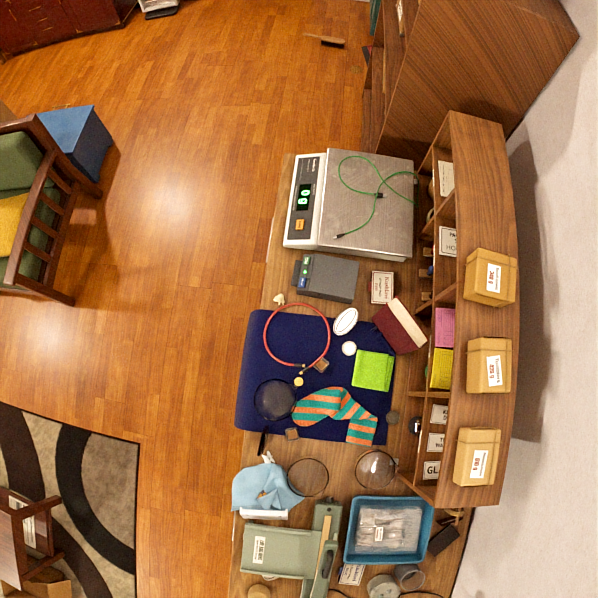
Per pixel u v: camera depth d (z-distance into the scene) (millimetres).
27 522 1609
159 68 2350
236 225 2104
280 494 1125
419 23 774
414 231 1295
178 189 2149
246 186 2148
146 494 1838
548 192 928
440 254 1065
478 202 904
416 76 988
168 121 2247
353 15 2460
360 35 2406
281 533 1051
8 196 1703
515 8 616
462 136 942
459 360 833
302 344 1223
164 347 1984
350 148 2197
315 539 1047
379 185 1225
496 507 989
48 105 2325
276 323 1233
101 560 1740
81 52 2439
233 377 1958
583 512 591
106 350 1980
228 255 2073
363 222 1200
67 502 1804
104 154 2152
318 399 1180
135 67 2362
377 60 1770
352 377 1204
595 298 707
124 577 1724
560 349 839
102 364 1965
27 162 1463
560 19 616
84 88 2341
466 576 1017
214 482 1857
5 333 1994
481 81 933
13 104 2357
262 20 2443
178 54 2375
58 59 2440
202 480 1859
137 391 1941
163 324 2006
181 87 2304
